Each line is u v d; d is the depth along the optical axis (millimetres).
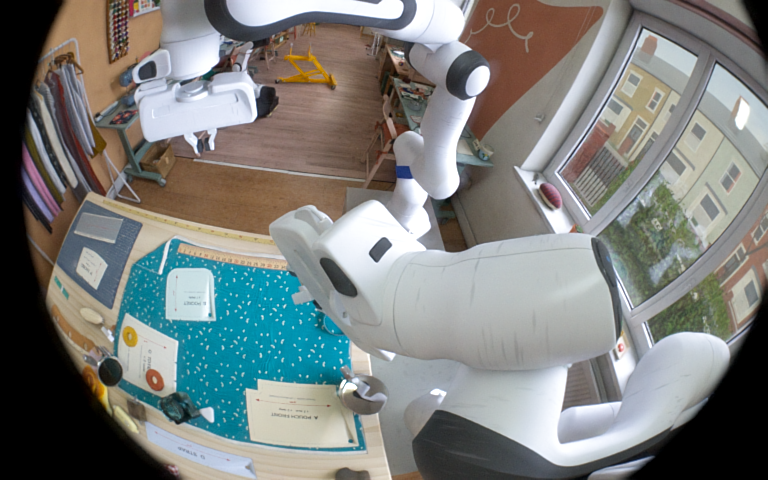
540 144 1367
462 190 2186
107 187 847
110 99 762
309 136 2460
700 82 389
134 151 1163
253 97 282
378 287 138
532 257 100
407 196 741
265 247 564
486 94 1943
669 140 633
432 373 515
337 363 401
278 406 268
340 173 2181
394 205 788
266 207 1636
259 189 1734
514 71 1587
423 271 138
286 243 194
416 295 126
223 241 520
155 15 991
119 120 748
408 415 383
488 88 1917
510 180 1578
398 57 3267
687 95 482
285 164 2041
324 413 292
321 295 207
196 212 1335
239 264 493
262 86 2329
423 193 764
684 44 419
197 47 172
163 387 146
